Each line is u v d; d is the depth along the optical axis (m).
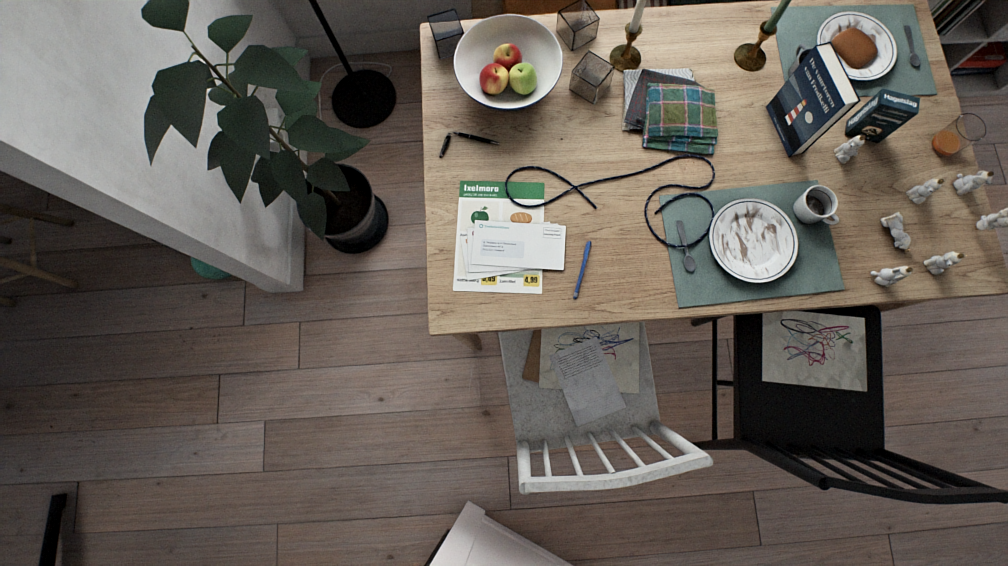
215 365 1.984
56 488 1.889
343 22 2.108
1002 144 2.136
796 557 1.794
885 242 1.275
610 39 1.420
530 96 1.346
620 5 1.761
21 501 1.880
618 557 1.807
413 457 1.895
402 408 1.936
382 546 1.828
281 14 2.037
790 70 1.364
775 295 1.247
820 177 1.317
